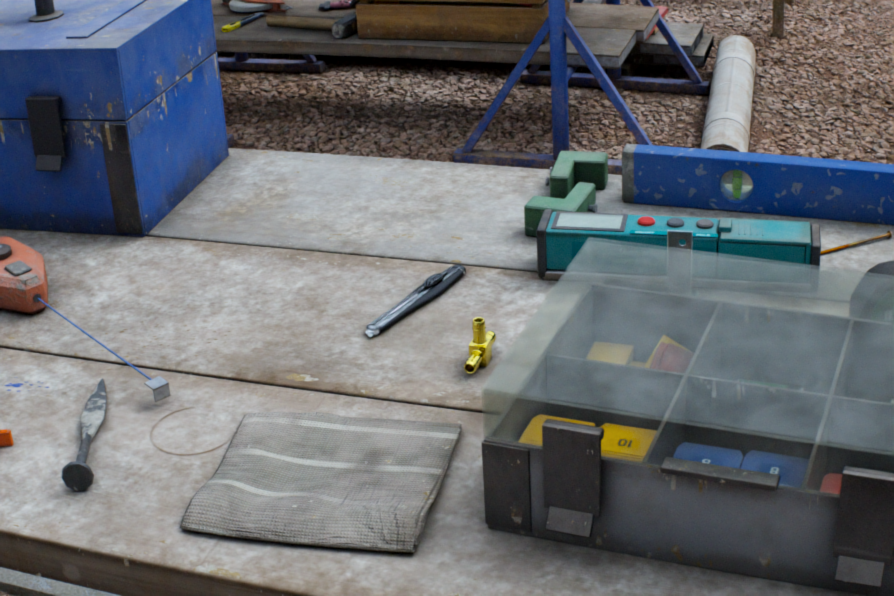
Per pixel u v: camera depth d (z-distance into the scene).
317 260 1.254
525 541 0.874
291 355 1.103
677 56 3.893
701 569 0.836
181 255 1.281
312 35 3.688
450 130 3.769
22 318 1.187
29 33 1.310
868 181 1.240
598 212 1.311
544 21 3.479
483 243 1.265
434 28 3.555
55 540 0.899
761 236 1.139
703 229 1.157
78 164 1.305
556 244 1.176
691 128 3.686
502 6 3.564
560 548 0.865
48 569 0.912
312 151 3.708
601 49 3.435
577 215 1.193
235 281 1.226
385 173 1.427
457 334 1.118
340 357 1.096
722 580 0.825
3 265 1.206
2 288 1.184
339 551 0.875
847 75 4.031
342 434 0.983
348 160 1.465
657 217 1.183
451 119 3.859
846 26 4.494
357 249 1.269
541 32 3.315
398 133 3.762
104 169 1.299
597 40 3.503
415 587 0.839
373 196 1.375
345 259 1.252
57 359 1.118
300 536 0.881
